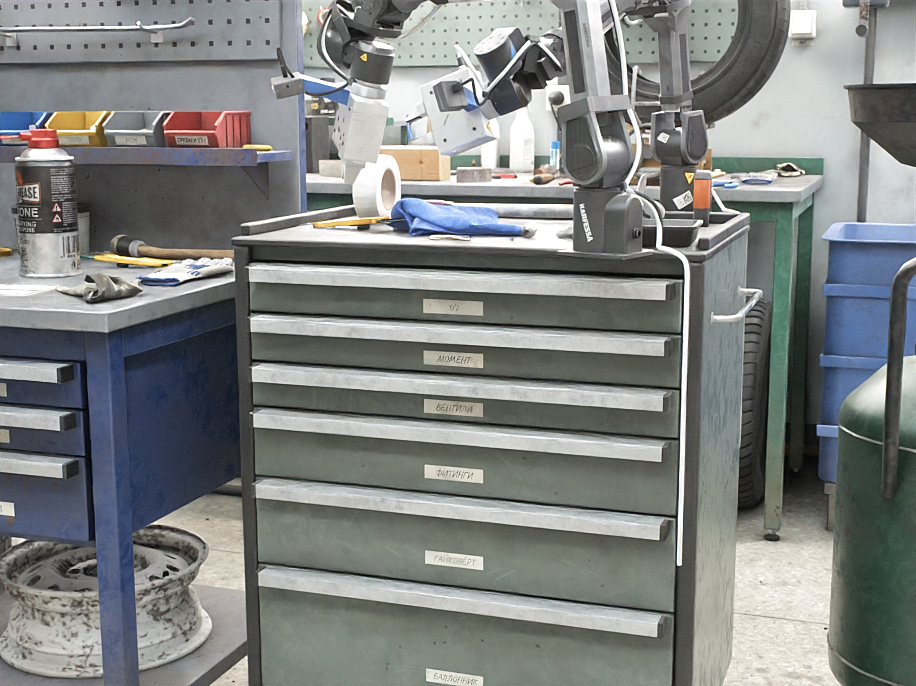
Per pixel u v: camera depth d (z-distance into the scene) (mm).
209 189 2457
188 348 2143
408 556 1968
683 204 2307
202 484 2209
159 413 2071
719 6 3784
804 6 3703
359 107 1880
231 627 2368
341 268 1927
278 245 1955
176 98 2449
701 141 2292
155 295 1979
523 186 3348
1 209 2621
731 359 2076
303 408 1987
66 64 2516
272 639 2072
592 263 1819
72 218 2201
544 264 1843
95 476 1909
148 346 1969
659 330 1783
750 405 3314
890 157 3711
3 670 2191
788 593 2963
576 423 1844
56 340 1897
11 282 2133
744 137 3836
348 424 1931
